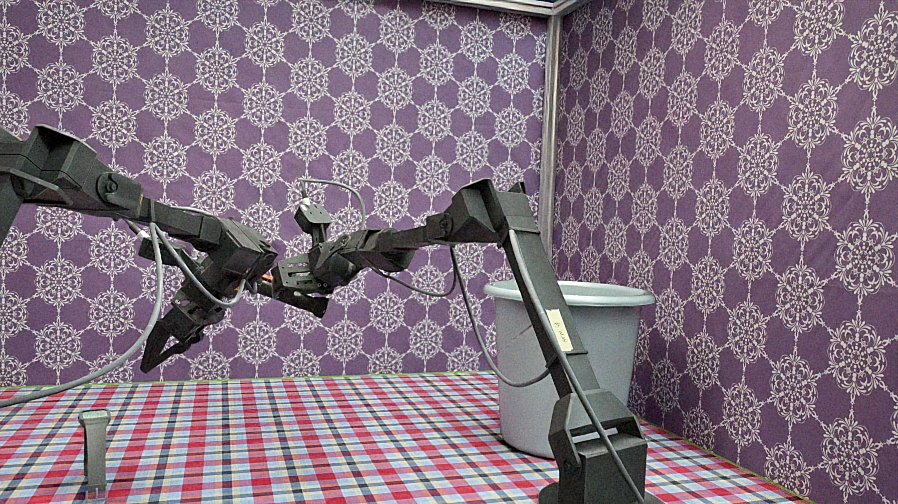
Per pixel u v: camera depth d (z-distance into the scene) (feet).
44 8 4.512
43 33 4.519
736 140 3.682
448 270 5.523
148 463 3.333
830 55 3.123
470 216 2.484
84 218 4.667
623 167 4.712
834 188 3.087
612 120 4.857
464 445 3.793
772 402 3.406
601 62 5.015
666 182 4.253
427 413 4.393
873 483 2.875
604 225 4.929
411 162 5.367
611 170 4.856
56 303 4.646
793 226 3.304
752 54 3.584
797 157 3.290
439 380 5.318
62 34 4.554
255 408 4.349
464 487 3.192
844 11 3.057
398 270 3.312
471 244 5.571
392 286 5.384
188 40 4.801
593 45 5.128
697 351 3.946
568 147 5.465
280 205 5.072
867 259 2.923
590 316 3.467
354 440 3.802
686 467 3.583
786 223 3.345
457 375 5.516
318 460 3.468
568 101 5.481
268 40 4.970
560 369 2.249
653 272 4.361
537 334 2.336
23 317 4.589
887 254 2.836
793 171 3.311
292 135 5.067
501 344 3.755
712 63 3.875
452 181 5.484
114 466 3.277
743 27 3.650
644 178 4.475
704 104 3.933
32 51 4.506
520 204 2.547
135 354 4.824
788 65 3.354
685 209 4.074
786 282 3.338
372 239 3.297
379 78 5.245
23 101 4.508
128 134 4.719
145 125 4.749
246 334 5.055
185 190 4.858
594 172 5.077
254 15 4.929
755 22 3.568
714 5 3.870
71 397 4.430
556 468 3.491
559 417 2.161
